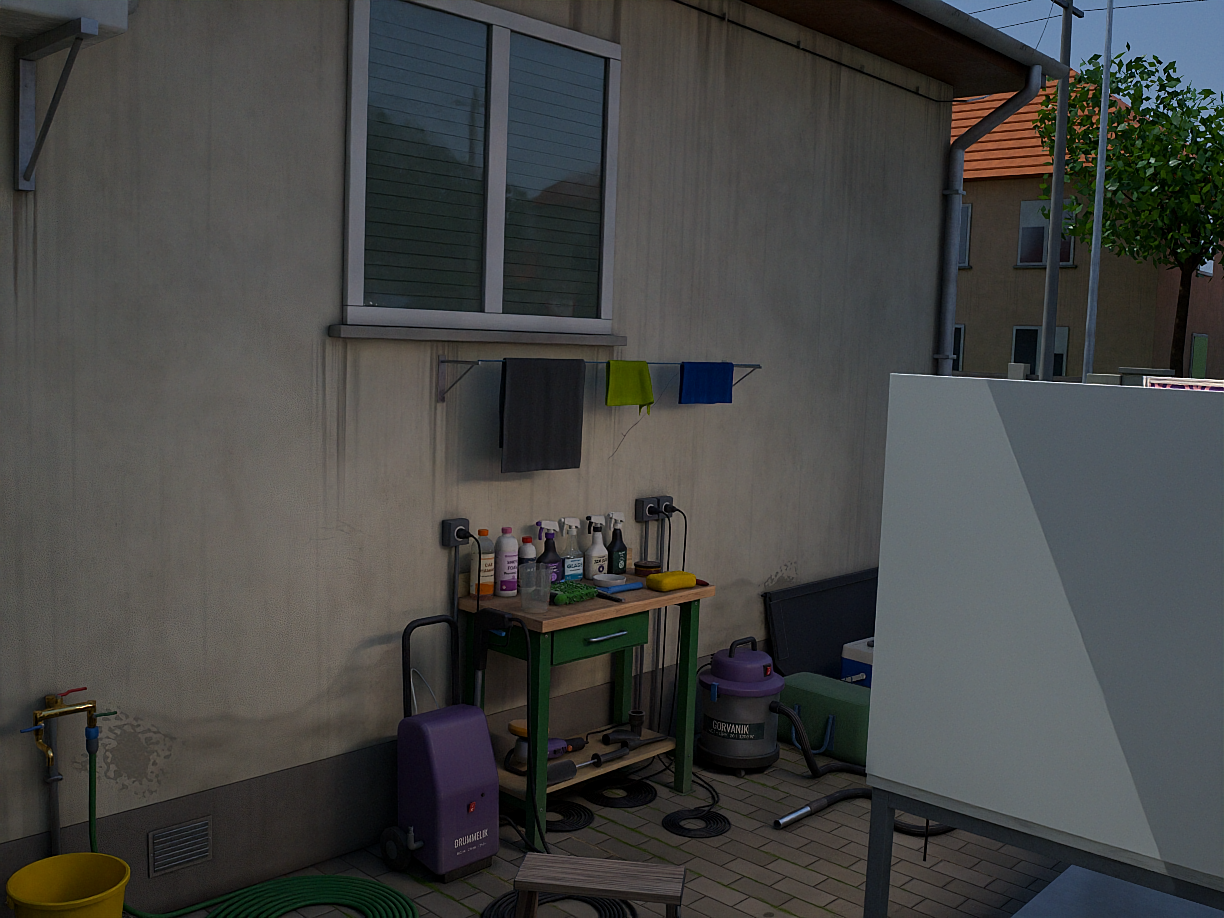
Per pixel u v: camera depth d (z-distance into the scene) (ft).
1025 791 7.299
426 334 12.412
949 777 7.650
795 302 17.722
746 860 12.769
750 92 16.442
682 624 14.477
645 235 15.119
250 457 11.280
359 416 12.162
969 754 7.546
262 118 11.018
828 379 18.587
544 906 11.556
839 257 18.495
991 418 7.337
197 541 10.952
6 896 9.902
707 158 15.885
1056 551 7.096
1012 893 12.123
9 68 9.308
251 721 11.552
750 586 17.562
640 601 13.421
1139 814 6.823
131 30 10.011
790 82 17.114
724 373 15.528
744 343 16.882
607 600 13.388
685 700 14.502
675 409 15.889
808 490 18.466
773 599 17.855
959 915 11.615
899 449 7.784
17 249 9.506
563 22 13.717
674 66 15.220
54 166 9.656
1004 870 12.673
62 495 9.977
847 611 19.334
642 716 14.806
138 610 10.582
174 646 10.875
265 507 11.451
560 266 14.038
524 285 13.645
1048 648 7.158
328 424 11.894
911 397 7.705
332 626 12.158
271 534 11.528
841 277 18.590
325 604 12.070
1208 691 6.532
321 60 11.418
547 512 14.299
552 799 14.305
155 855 10.883
